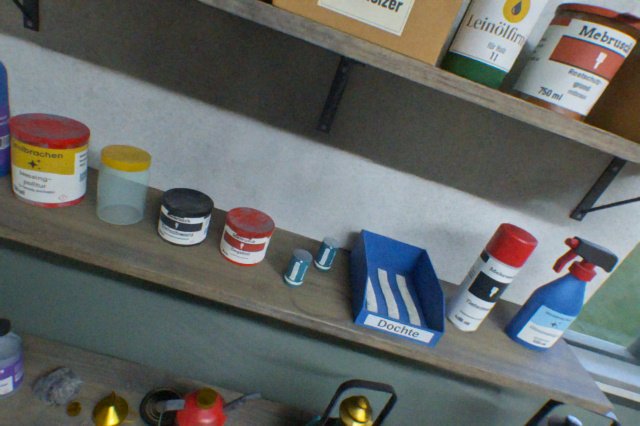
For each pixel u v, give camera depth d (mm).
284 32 392
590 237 744
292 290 609
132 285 866
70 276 865
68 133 572
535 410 977
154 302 885
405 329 584
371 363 934
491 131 662
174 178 738
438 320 607
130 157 580
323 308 595
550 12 576
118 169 561
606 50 440
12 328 953
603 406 616
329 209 749
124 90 666
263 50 623
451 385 953
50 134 551
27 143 535
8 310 925
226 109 671
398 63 399
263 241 615
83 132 592
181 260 584
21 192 573
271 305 562
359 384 691
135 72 651
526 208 723
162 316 904
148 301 885
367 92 644
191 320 904
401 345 581
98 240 561
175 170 730
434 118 657
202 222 611
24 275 872
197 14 605
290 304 578
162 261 567
